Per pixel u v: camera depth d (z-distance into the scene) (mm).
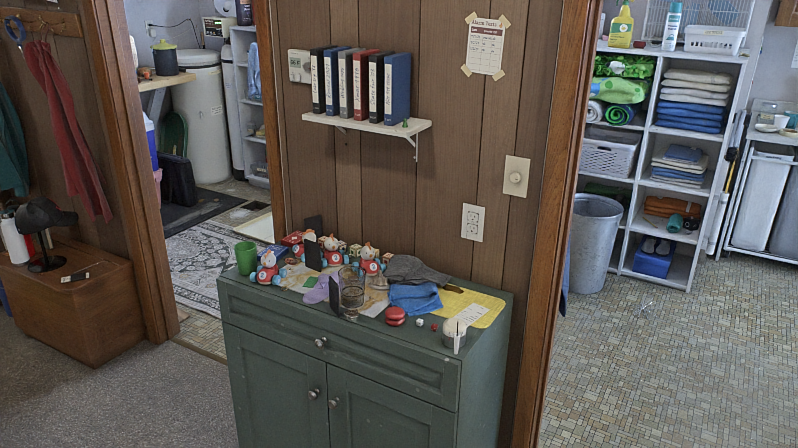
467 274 1855
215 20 4405
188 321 3117
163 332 2931
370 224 1978
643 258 3531
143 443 2345
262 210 4457
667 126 3236
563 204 1616
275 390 1910
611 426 2468
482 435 1837
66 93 2379
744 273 3679
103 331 2728
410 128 1641
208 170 4907
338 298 1634
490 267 1803
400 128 1639
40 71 2415
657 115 3483
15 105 2800
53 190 2906
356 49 1697
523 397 1906
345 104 1707
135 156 2558
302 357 1779
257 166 4933
